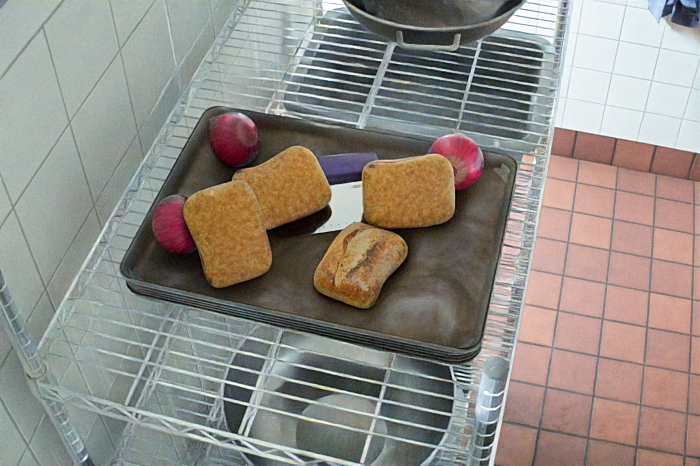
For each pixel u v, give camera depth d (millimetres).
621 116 3502
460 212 1228
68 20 1104
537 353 3086
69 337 1258
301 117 1765
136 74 1326
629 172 3665
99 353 1364
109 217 1270
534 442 2856
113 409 1447
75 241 1231
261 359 1459
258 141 1277
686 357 3058
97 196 1274
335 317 1114
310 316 1115
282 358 1485
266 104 1974
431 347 1062
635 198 3568
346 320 1111
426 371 1449
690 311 3191
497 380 832
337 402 1479
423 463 1264
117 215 1289
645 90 3385
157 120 1431
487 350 3098
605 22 3224
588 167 3686
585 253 3381
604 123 3549
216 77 1651
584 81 3433
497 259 1142
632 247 3397
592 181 3632
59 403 1146
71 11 1107
